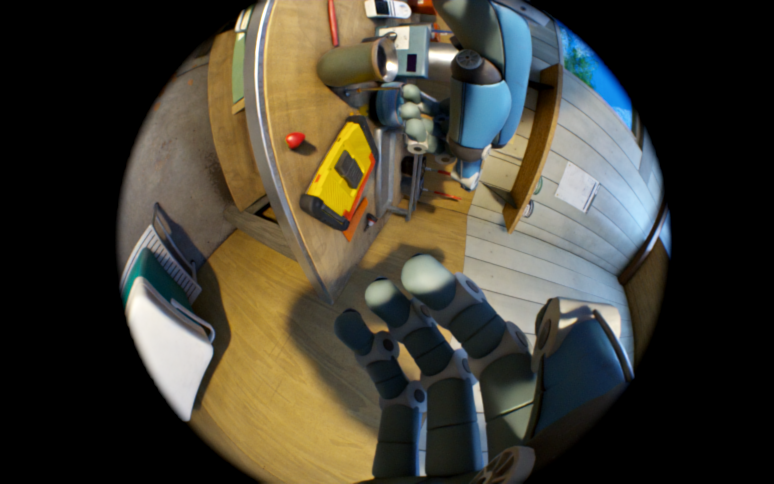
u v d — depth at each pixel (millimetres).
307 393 296
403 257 666
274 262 610
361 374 361
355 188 338
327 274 394
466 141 116
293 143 173
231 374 254
